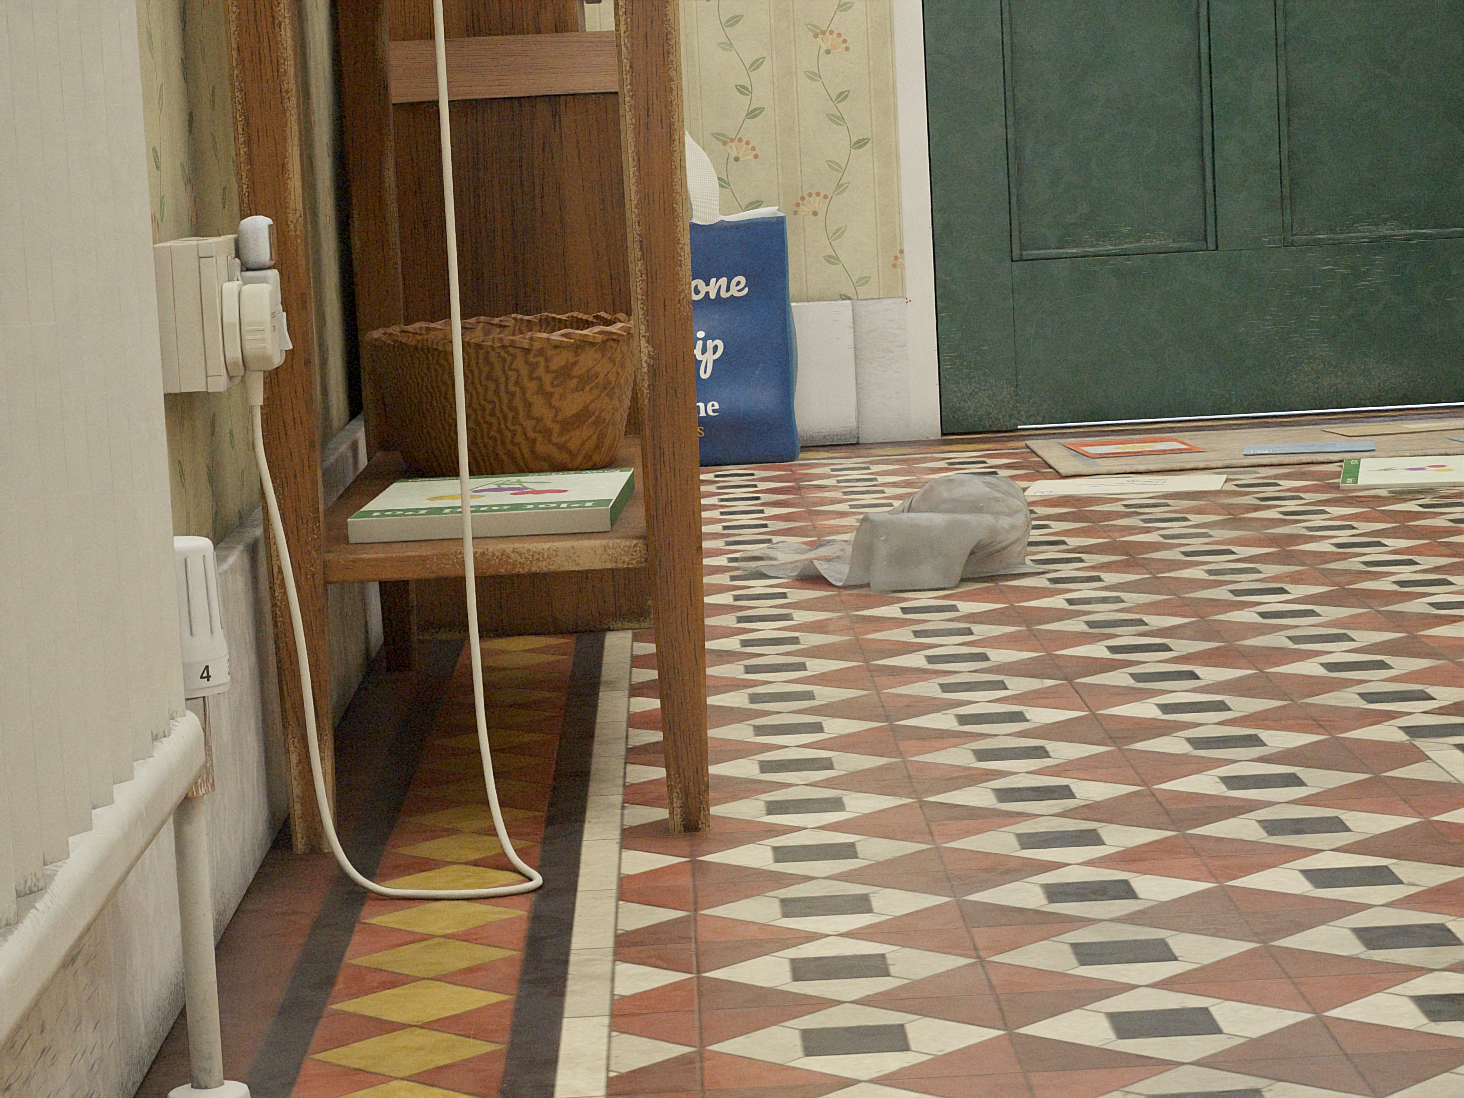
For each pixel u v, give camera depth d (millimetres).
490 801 2168
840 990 1808
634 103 2176
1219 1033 1686
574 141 3115
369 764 2544
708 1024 1753
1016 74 4863
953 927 1936
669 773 2232
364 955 1942
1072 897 1995
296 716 2221
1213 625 3010
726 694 2776
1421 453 4304
